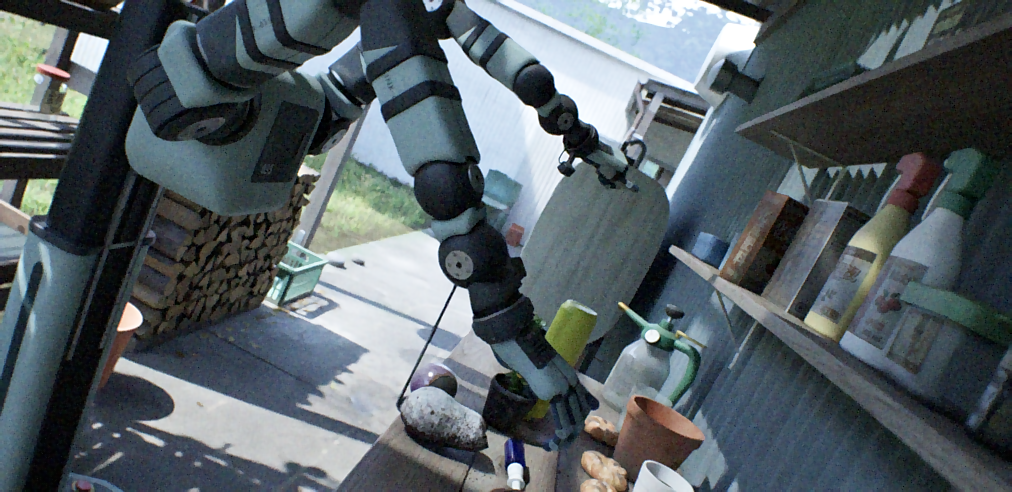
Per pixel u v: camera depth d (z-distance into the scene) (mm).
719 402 1459
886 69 756
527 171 10277
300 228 4043
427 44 637
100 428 1953
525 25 10076
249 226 2816
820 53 2109
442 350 4016
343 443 2515
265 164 973
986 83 626
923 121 838
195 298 2653
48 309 990
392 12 625
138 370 2344
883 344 653
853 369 520
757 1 3547
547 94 1082
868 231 794
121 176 993
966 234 823
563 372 670
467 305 5320
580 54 10007
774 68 2791
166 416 2170
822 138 1225
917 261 649
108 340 1165
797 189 1681
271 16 680
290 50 706
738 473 1166
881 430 809
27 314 991
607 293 2759
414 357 3691
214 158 897
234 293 2959
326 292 4055
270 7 680
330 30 694
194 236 2430
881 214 795
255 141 922
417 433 989
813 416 1006
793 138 1349
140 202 1073
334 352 3265
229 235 2647
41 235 968
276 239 3106
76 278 997
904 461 739
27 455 1067
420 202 641
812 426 1001
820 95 997
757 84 2976
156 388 2293
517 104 10232
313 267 3674
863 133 1050
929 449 372
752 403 1266
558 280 2780
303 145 1063
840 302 784
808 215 1011
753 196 2070
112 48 933
